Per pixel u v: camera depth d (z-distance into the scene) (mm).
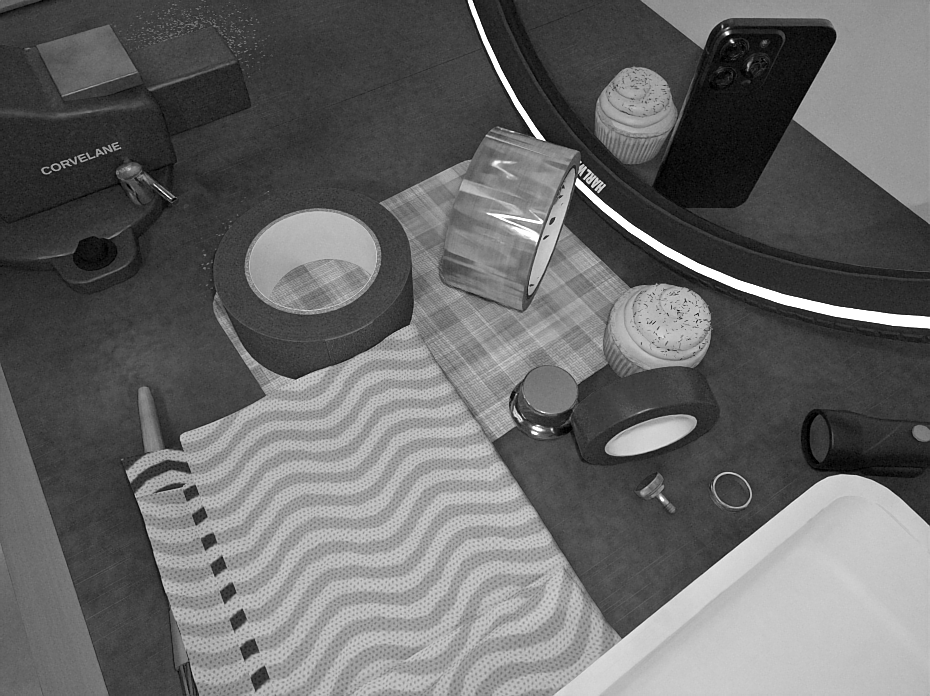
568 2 642
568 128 495
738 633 348
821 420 383
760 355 441
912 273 354
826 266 390
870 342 449
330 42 602
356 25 616
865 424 373
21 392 414
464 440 392
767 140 453
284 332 381
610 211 474
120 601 353
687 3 607
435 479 384
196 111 482
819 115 546
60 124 420
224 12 620
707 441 408
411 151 533
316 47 598
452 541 369
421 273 466
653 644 294
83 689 335
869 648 347
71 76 428
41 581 361
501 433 404
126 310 448
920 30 456
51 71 430
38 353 429
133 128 448
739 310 460
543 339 440
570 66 593
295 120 548
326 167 521
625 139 507
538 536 365
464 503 379
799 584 362
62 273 446
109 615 349
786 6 529
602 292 461
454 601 352
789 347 445
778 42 390
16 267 459
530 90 510
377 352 409
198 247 477
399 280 402
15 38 592
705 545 376
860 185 524
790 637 348
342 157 527
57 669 340
